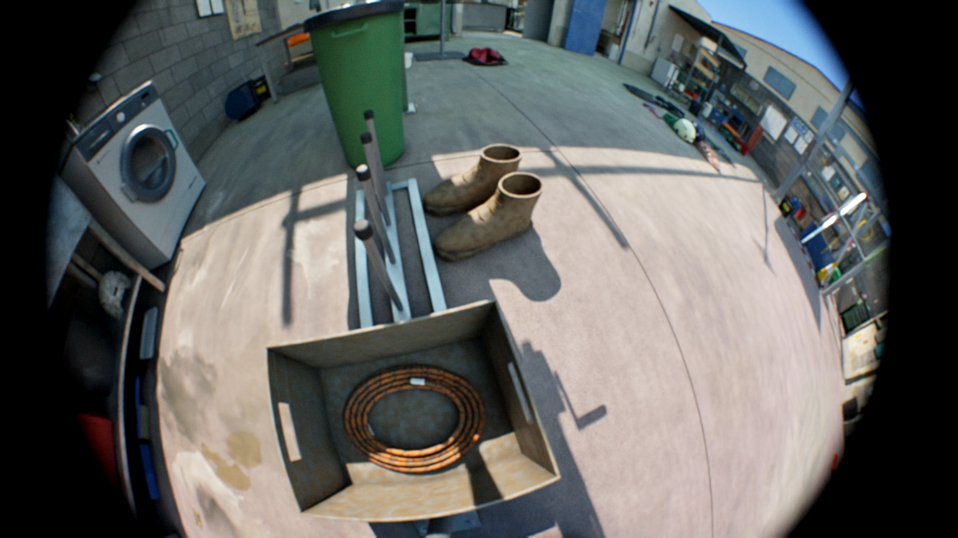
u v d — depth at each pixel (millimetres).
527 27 3749
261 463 300
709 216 900
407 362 500
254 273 596
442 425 431
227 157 1020
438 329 410
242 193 802
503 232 643
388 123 723
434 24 2531
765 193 1592
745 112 2627
